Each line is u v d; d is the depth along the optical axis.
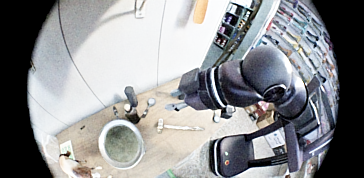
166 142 0.256
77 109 0.162
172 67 0.368
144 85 0.342
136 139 0.152
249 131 1.179
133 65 0.241
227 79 0.095
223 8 0.238
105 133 0.132
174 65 0.366
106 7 0.078
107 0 0.067
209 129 0.316
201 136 0.293
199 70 0.130
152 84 0.370
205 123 0.328
